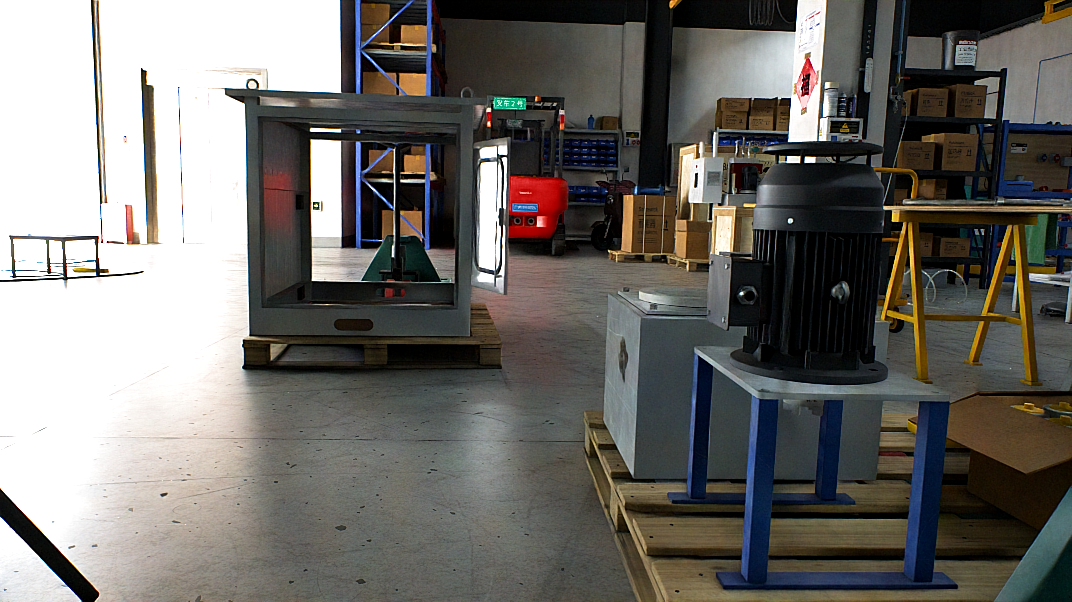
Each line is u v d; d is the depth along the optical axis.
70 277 5.964
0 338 3.466
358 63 10.367
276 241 3.494
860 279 1.149
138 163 10.324
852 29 5.936
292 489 1.754
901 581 1.128
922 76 7.000
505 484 1.820
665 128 13.644
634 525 1.341
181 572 1.354
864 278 1.161
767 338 1.206
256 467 1.891
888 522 1.362
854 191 1.125
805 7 6.293
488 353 3.083
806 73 6.239
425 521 1.597
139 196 10.380
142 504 1.647
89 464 1.882
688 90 13.844
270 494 1.721
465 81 13.622
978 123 6.822
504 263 3.703
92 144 10.226
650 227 9.343
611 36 13.654
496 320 4.391
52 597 1.259
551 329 4.122
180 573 1.350
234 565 1.385
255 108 2.931
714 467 1.554
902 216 3.137
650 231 9.350
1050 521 0.904
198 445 2.047
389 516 1.618
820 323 1.149
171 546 1.453
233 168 10.635
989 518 1.529
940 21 13.921
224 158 10.612
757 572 1.110
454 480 1.838
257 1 10.152
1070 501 0.893
